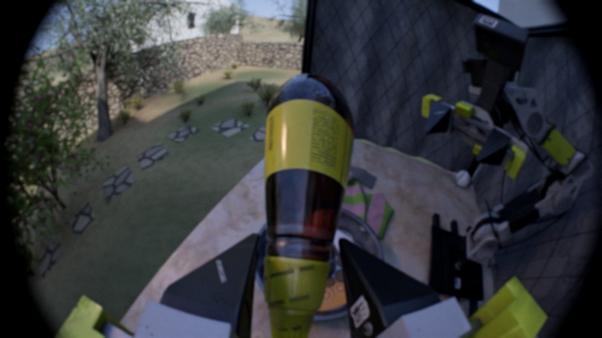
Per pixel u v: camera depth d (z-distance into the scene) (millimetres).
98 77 1675
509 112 177
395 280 61
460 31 405
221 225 447
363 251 86
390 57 594
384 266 72
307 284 76
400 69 599
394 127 757
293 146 102
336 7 555
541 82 207
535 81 234
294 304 71
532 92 108
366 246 415
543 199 157
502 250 338
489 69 132
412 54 553
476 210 536
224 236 424
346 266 84
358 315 60
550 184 136
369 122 797
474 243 287
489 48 112
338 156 109
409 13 452
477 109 163
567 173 95
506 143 112
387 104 703
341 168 109
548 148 117
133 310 214
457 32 414
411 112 684
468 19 353
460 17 368
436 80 561
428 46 500
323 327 282
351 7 530
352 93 736
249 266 66
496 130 126
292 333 66
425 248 425
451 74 529
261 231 387
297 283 75
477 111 164
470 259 293
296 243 84
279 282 76
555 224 150
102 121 2040
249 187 563
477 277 300
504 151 126
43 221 476
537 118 115
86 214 1016
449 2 348
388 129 760
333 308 312
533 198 175
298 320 69
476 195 593
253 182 581
